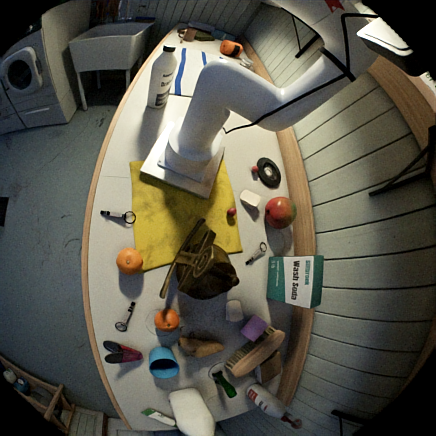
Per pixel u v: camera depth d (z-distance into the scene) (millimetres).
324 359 287
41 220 853
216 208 441
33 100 552
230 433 452
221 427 592
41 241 824
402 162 172
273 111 187
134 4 403
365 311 233
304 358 348
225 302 394
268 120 211
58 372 496
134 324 301
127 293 316
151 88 359
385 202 233
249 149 540
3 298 443
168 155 365
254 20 676
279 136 609
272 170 554
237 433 398
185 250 311
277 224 439
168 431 513
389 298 178
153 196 386
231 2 508
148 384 256
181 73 519
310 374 299
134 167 382
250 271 440
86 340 785
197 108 230
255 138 568
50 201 916
